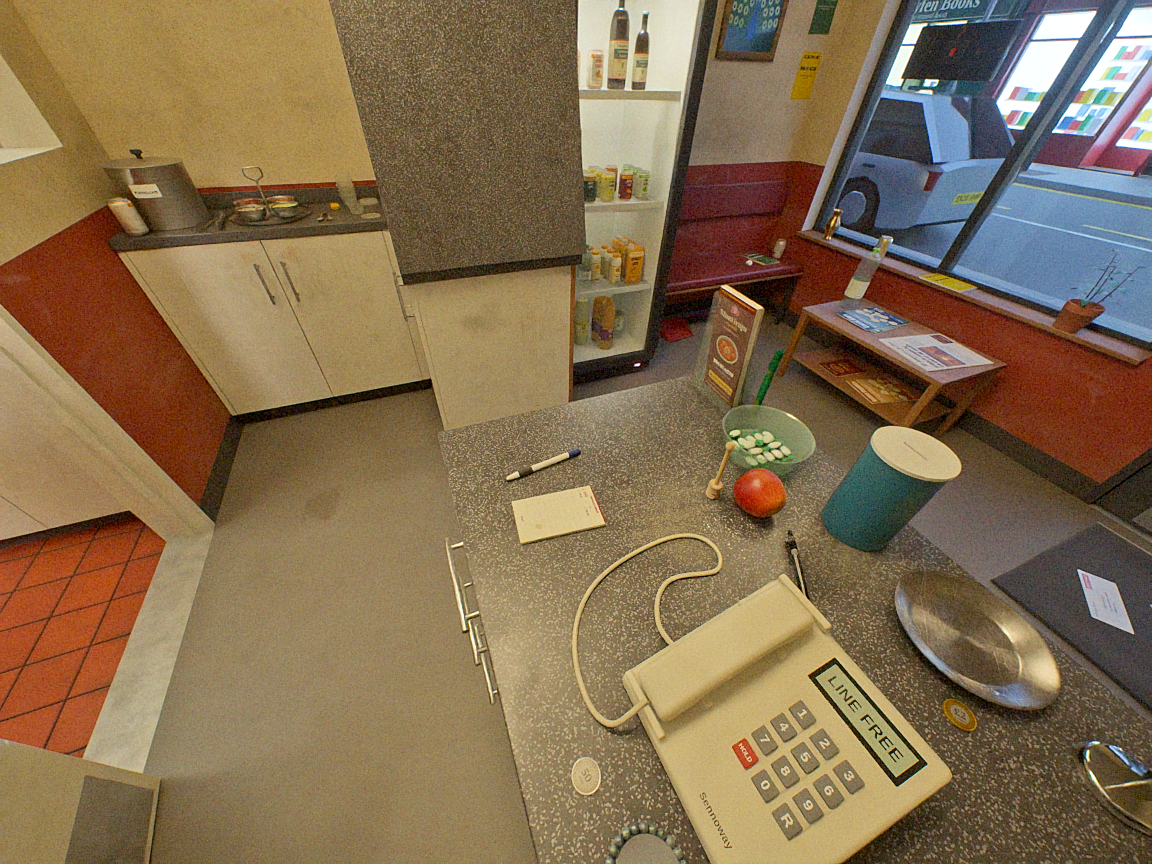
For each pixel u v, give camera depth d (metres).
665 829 0.350
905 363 1.850
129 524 1.632
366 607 1.406
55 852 0.770
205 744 1.114
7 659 1.258
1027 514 1.782
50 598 1.402
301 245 1.660
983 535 1.694
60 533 1.584
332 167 1.837
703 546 0.562
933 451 0.490
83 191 1.390
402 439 2.042
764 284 3.207
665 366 2.613
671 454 0.696
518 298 1.466
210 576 1.476
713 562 0.544
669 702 0.368
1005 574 1.550
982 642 0.470
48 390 1.133
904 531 0.589
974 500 1.835
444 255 1.255
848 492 0.542
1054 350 1.815
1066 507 1.818
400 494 1.780
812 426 2.198
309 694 1.208
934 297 2.185
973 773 0.384
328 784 1.058
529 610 0.489
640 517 0.596
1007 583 1.522
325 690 1.217
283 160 1.762
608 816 0.355
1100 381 1.712
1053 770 0.387
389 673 1.255
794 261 2.826
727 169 2.554
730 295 0.696
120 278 1.461
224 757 1.094
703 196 2.567
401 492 1.788
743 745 0.359
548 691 0.426
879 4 2.105
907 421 1.907
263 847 0.971
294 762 1.090
